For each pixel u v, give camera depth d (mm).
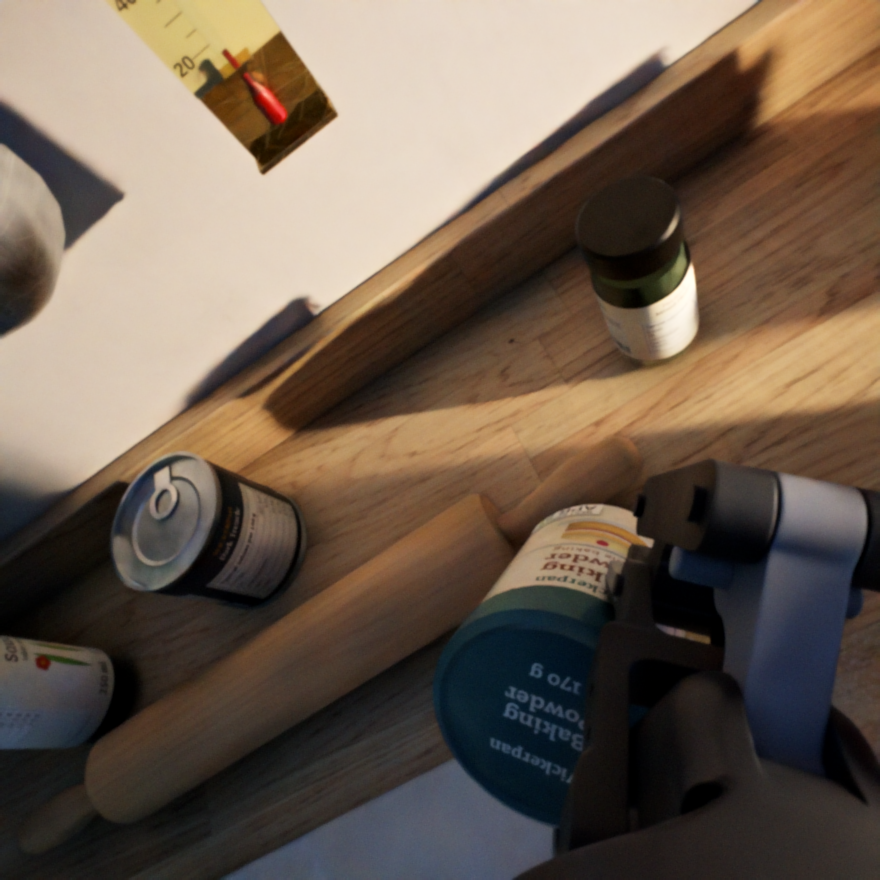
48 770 419
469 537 286
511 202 336
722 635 120
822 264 311
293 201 309
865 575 71
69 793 358
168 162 272
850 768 64
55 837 354
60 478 407
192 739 318
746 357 311
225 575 341
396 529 365
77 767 408
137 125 256
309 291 358
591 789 84
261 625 384
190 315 341
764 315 315
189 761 321
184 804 363
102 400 367
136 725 337
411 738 317
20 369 329
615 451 285
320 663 302
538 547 198
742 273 328
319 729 342
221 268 325
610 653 106
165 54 192
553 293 376
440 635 310
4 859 408
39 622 477
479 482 352
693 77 313
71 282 300
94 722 376
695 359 322
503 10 272
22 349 320
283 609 381
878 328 289
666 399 322
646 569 128
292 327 376
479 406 370
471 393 376
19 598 466
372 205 327
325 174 303
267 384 379
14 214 200
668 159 350
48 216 218
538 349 366
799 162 336
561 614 149
